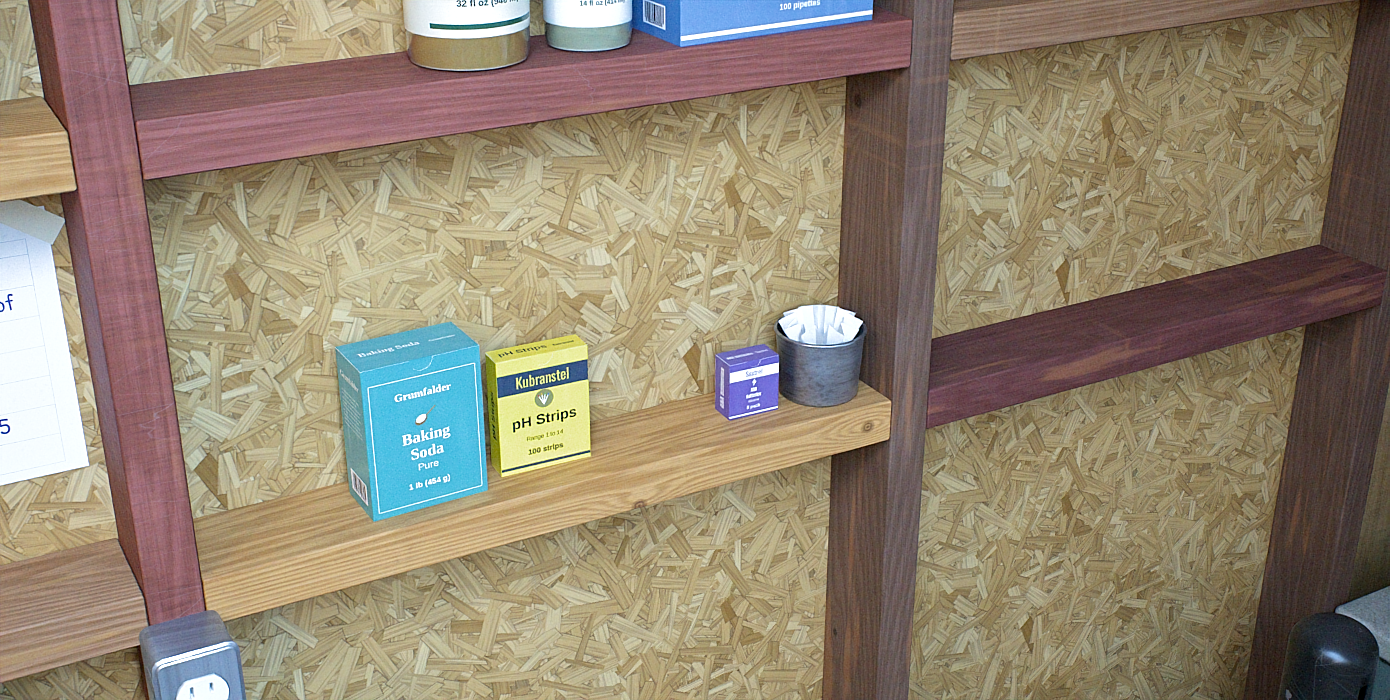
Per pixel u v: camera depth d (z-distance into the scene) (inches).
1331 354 67.54
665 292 51.56
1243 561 72.43
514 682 54.23
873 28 47.56
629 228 50.02
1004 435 61.75
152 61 41.12
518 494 47.50
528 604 53.33
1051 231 59.08
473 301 48.22
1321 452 69.08
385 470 45.62
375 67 42.66
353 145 40.89
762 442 51.20
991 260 58.12
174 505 42.01
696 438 50.80
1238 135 62.20
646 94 44.57
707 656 58.20
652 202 50.10
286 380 46.14
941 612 63.61
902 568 56.48
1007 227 57.92
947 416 54.88
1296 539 71.32
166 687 41.58
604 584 54.63
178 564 42.67
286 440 46.82
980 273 58.08
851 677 59.54
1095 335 58.25
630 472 49.02
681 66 44.80
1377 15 62.27
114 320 39.47
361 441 45.35
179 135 38.63
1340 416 67.78
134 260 39.18
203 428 45.41
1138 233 61.40
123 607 42.33
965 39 49.42
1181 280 63.15
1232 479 69.85
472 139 46.31
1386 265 64.23
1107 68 57.55
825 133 52.43
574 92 43.45
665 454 49.82
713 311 52.77
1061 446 63.59
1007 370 55.58
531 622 53.67
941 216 56.18
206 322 44.33
